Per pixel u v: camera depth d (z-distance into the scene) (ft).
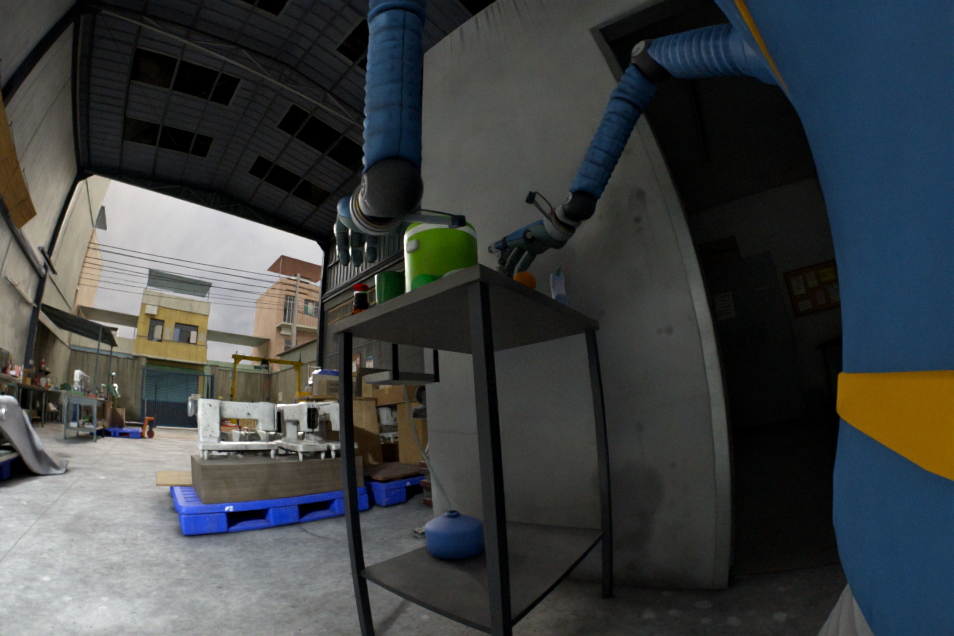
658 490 2.638
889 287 0.173
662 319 2.889
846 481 0.263
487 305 1.768
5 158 4.613
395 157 1.401
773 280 9.084
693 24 4.786
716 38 1.253
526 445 3.586
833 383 8.101
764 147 8.151
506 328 2.806
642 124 3.171
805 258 9.260
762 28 0.342
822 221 8.784
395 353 3.063
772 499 3.470
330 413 6.367
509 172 4.316
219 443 4.857
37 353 12.926
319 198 28.640
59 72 6.634
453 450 4.214
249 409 5.535
